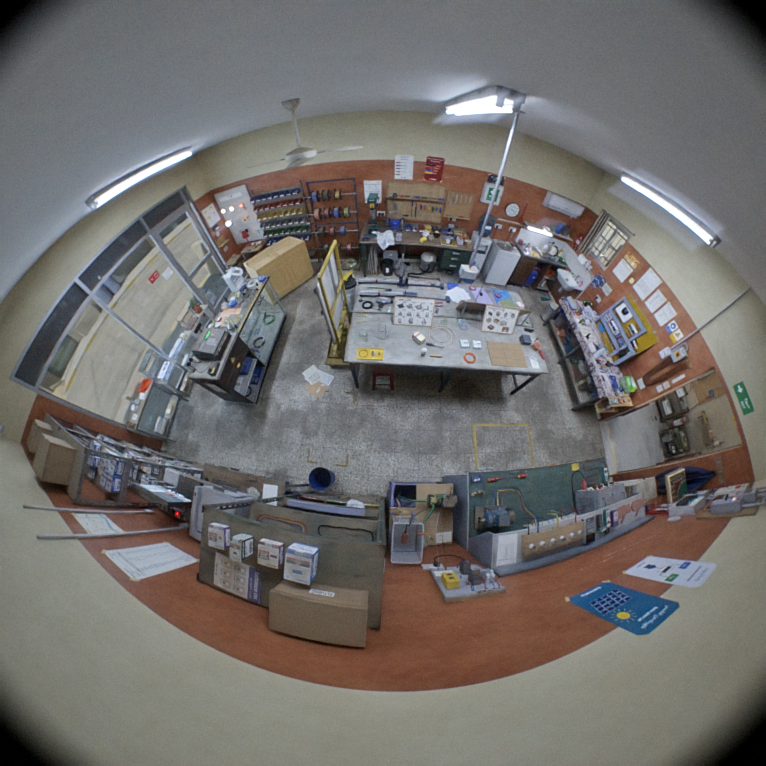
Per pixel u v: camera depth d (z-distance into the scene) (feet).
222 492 3.407
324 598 1.595
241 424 8.662
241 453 8.051
